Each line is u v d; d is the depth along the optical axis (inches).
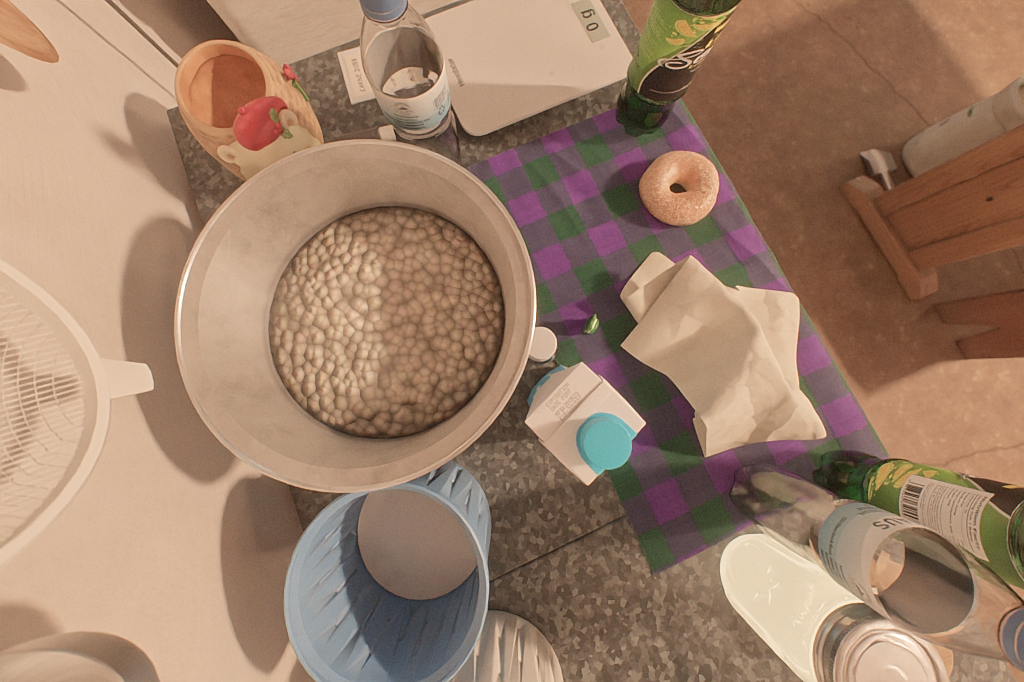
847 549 8.63
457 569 13.09
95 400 6.64
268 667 10.94
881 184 51.63
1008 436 46.14
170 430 11.12
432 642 10.67
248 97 15.46
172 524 10.04
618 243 15.23
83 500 8.41
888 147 52.53
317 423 11.49
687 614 13.07
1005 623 6.30
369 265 12.19
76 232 10.91
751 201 51.27
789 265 49.77
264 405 10.55
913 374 47.40
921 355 47.79
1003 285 49.25
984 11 56.13
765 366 11.96
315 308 11.94
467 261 12.46
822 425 12.70
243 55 13.64
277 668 11.20
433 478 11.25
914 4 56.36
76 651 4.94
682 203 14.42
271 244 11.57
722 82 54.28
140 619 8.49
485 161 15.84
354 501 12.18
